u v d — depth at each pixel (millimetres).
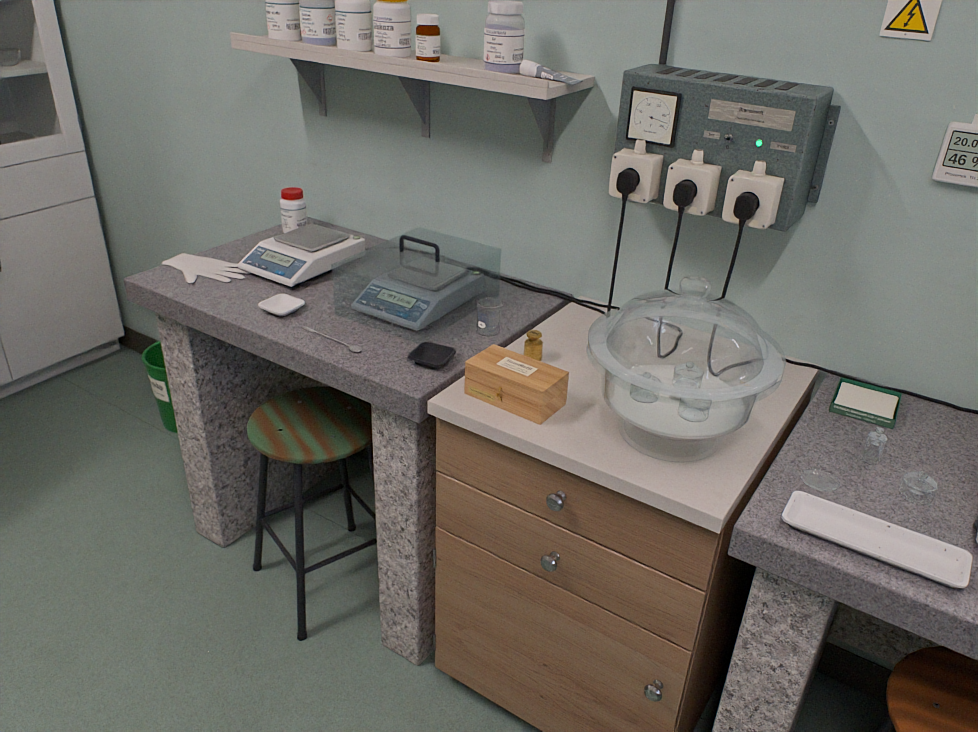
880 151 1424
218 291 1846
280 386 2233
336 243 1977
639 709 1501
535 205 1878
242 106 2306
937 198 1403
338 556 1959
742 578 1631
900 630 1617
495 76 1572
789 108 1358
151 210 2771
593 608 1463
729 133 1428
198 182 2561
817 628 1225
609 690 1528
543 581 1511
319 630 1998
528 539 1488
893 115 1390
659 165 1507
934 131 1365
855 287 1541
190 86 2399
